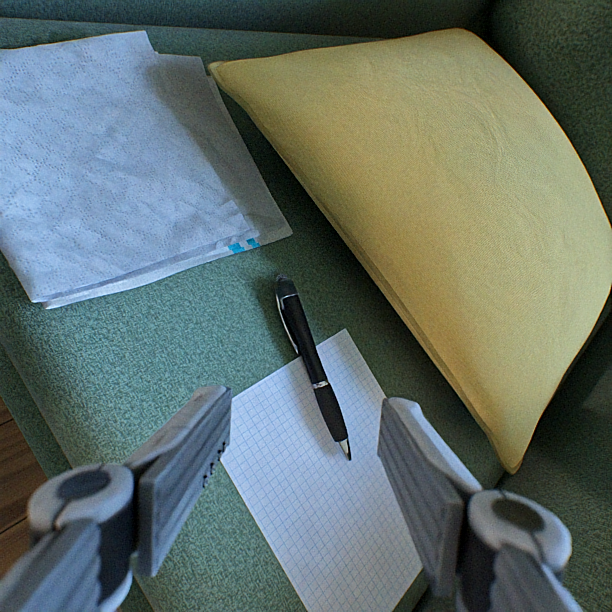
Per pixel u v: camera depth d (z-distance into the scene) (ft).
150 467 0.250
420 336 0.764
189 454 0.278
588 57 1.340
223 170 0.781
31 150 0.598
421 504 0.262
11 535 1.527
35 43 0.687
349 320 0.854
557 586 0.166
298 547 0.644
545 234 0.764
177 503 0.262
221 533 0.593
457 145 0.725
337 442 0.712
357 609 0.662
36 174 0.590
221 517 0.600
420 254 0.706
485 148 0.747
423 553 0.252
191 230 0.698
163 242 0.664
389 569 0.715
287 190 0.882
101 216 0.625
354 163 0.690
